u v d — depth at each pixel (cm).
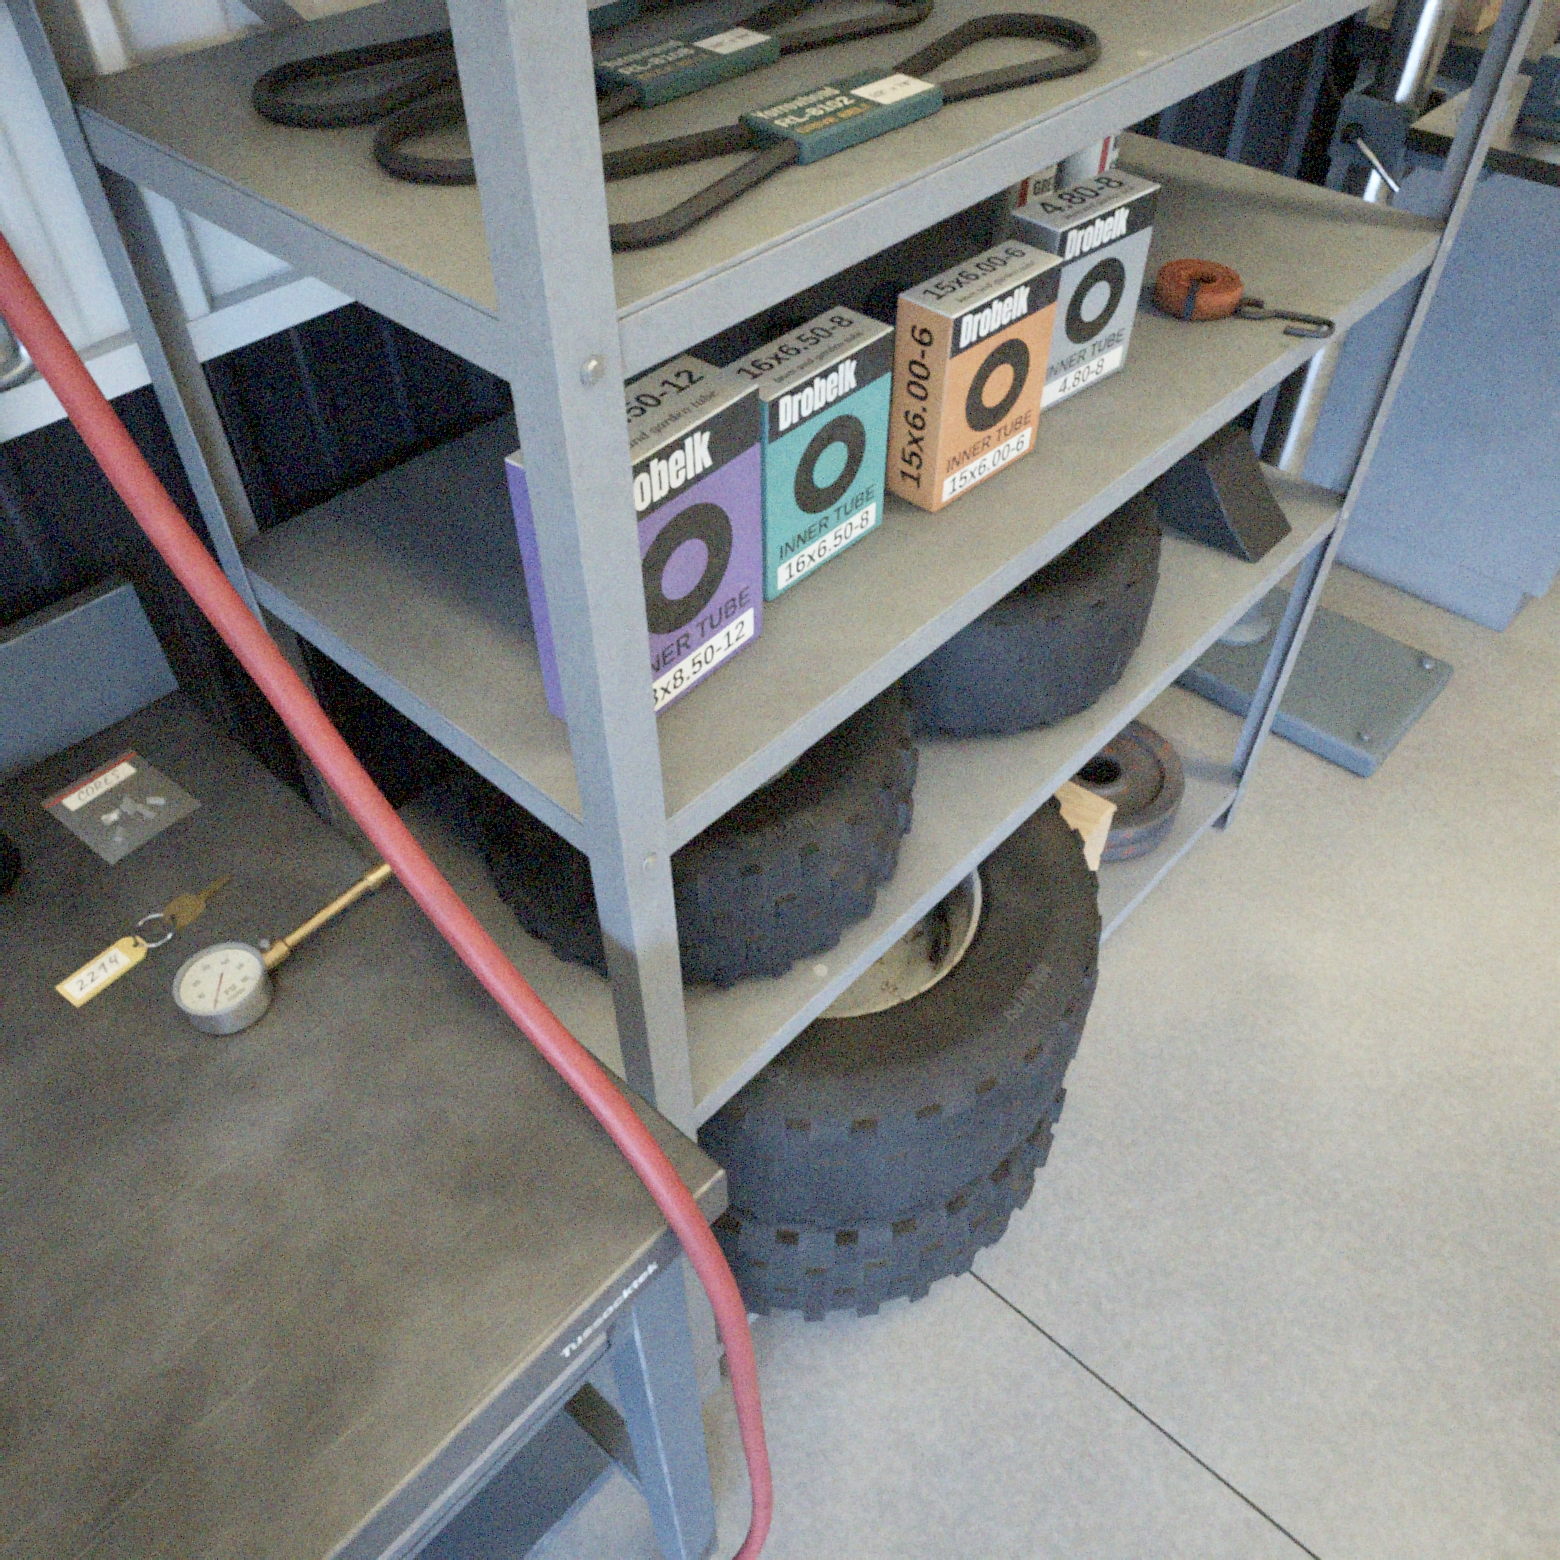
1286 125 202.7
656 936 82.4
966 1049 114.9
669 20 81.8
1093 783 195.7
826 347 84.9
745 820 101.9
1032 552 97.2
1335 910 191.2
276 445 98.0
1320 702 215.6
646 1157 65.1
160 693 96.4
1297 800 206.8
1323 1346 147.3
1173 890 193.9
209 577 56.3
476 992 78.2
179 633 99.8
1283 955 185.5
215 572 56.6
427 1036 76.1
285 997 78.0
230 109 70.9
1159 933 188.3
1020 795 125.3
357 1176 69.9
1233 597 146.8
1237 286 120.8
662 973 85.5
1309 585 171.6
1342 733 210.4
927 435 95.3
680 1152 70.8
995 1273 153.2
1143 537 128.4
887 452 105.5
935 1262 132.1
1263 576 149.5
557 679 80.5
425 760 127.0
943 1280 152.7
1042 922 124.8
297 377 96.5
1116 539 128.0
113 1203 68.8
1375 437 153.2
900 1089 112.5
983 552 95.9
